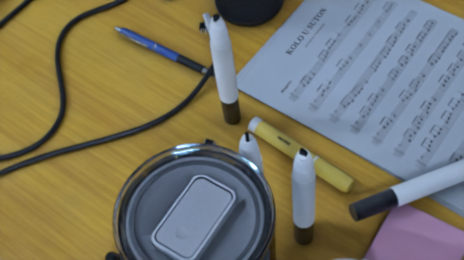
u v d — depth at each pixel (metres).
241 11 0.815
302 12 0.840
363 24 0.824
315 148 0.750
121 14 0.866
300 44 0.817
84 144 0.769
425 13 0.824
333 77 0.790
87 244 0.716
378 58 0.798
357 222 0.704
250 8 0.851
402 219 0.691
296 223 0.657
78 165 0.763
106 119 0.790
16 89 0.821
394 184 0.721
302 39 0.820
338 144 0.750
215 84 0.802
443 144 0.737
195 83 0.805
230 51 0.671
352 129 0.755
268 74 0.799
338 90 0.781
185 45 0.833
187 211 0.546
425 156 0.731
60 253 0.714
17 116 0.802
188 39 0.837
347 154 0.743
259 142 0.759
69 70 0.829
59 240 0.721
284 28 0.832
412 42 0.805
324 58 0.804
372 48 0.805
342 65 0.797
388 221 0.691
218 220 0.539
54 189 0.751
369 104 0.768
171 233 0.537
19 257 0.715
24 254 0.716
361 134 0.751
